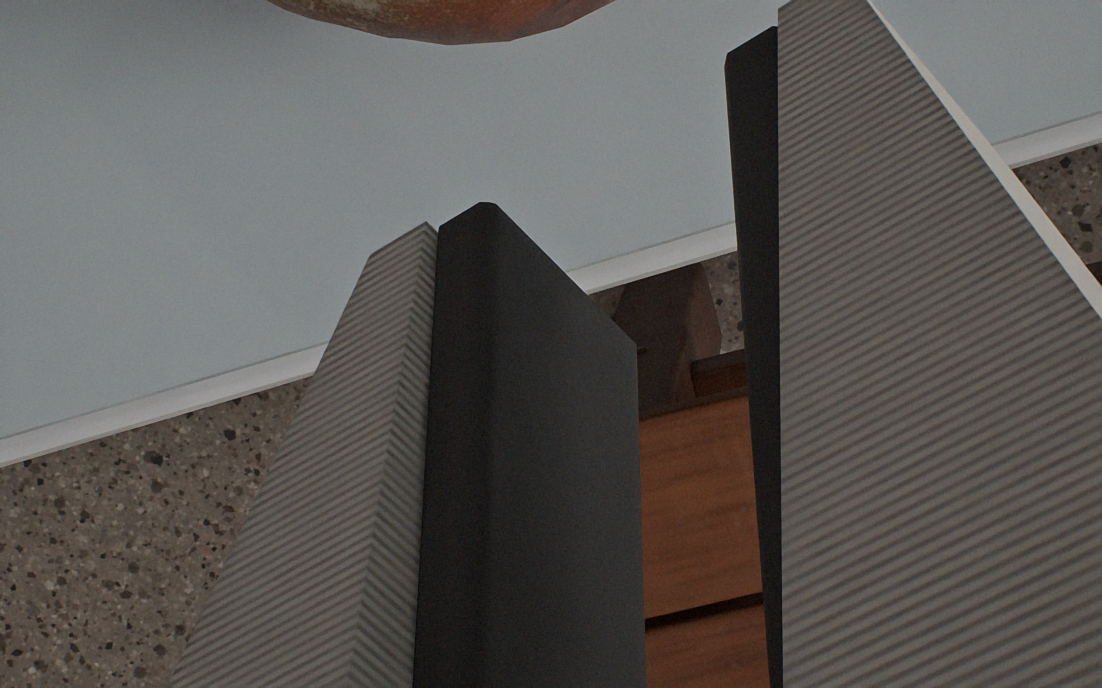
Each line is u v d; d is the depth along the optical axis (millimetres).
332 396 72
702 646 838
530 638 65
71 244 521
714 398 832
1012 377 54
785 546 55
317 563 67
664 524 833
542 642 66
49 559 1319
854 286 60
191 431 1303
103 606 1320
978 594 50
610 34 507
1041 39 501
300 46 512
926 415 55
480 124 512
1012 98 503
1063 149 506
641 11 506
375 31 471
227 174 517
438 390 71
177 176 518
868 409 56
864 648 51
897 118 64
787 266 62
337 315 519
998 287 57
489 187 513
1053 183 1254
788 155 66
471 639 63
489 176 513
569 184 512
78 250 521
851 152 64
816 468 56
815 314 60
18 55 516
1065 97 503
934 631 50
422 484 69
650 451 830
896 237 60
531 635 66
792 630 53
